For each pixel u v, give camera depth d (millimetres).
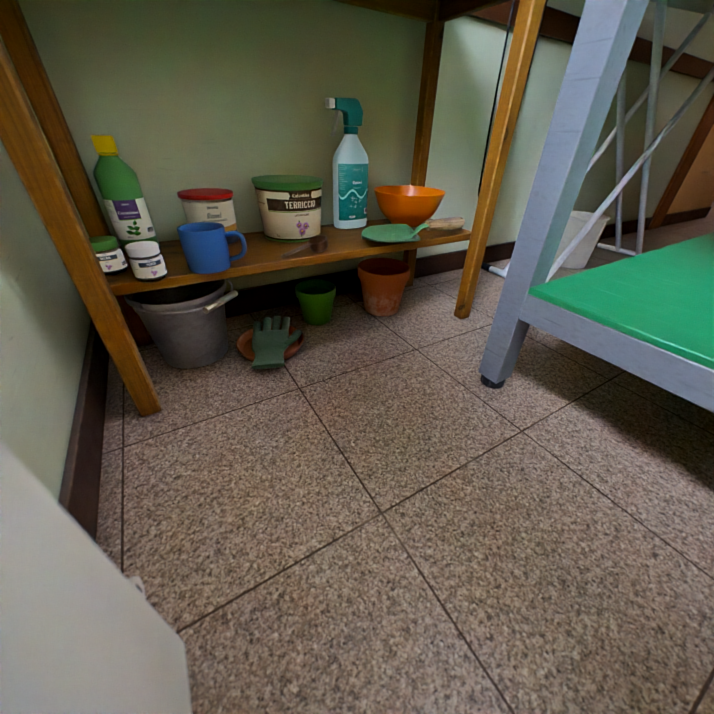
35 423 387
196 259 529
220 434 567
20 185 574
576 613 368
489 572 400
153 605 362
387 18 764
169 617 353
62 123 543
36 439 378
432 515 458
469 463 533
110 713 115
